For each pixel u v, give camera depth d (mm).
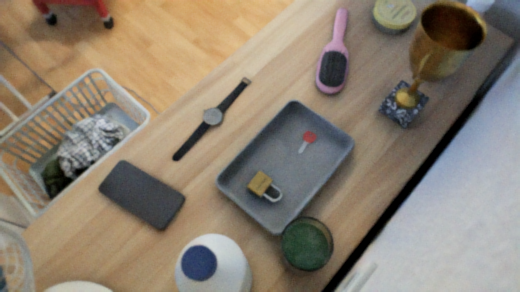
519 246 143
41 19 2035
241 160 671
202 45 1939
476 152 382
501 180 230
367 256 555
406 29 802
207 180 664
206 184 661
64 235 624
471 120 654
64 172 1580
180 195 643
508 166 238
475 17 520
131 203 638
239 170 667
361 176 665
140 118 1604
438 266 219
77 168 1593
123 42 1952
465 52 493
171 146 694
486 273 153
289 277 592
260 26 1992
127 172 663
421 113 721
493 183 242
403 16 788
